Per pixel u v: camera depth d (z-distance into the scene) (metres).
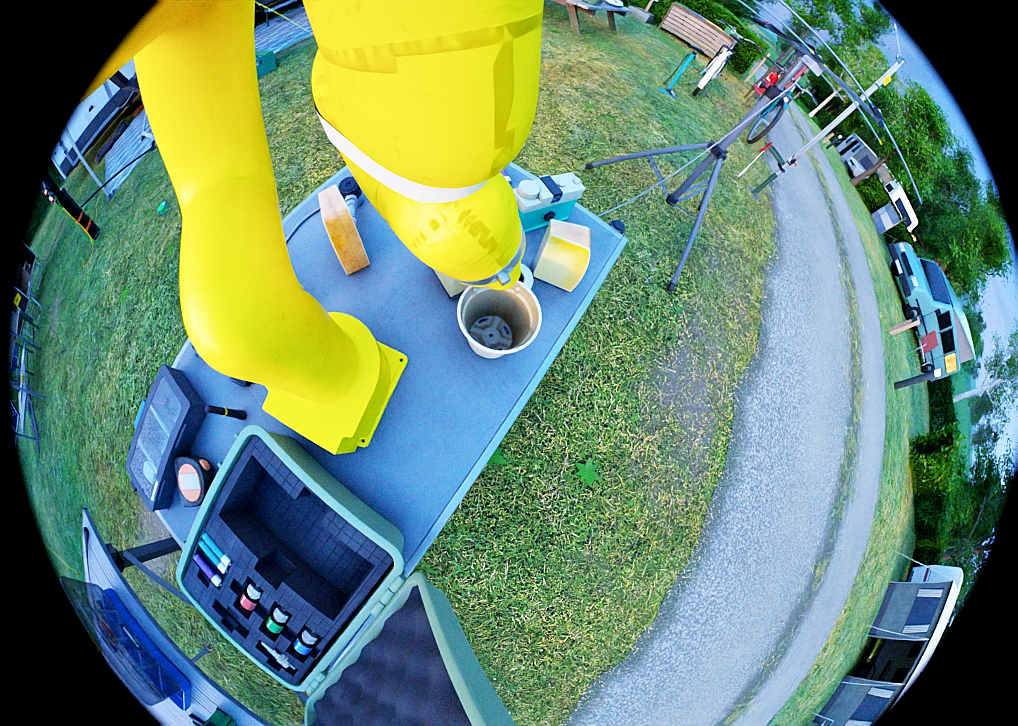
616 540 0.979
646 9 3.276
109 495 0.421
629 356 1.162
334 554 0.296
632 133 1.601
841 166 5.944
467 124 0.083
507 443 0.985
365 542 0.255
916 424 2.850
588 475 1.011
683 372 1.206
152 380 0.675
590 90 1.670
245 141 0.113
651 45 2.633
